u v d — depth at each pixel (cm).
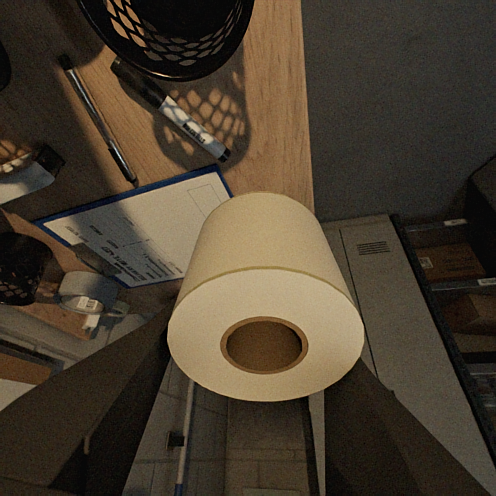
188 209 38.9
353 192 154.2
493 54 100.6
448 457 7.1
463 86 109.4
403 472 6.8
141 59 17.5
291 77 25.5
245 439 155.5
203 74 17.4
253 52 24.0
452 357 117.0
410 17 92.6
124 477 9.1
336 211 166.5
